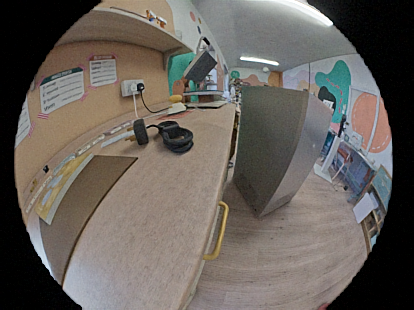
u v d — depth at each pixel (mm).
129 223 65
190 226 68
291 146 444
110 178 105
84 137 243
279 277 350
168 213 77
